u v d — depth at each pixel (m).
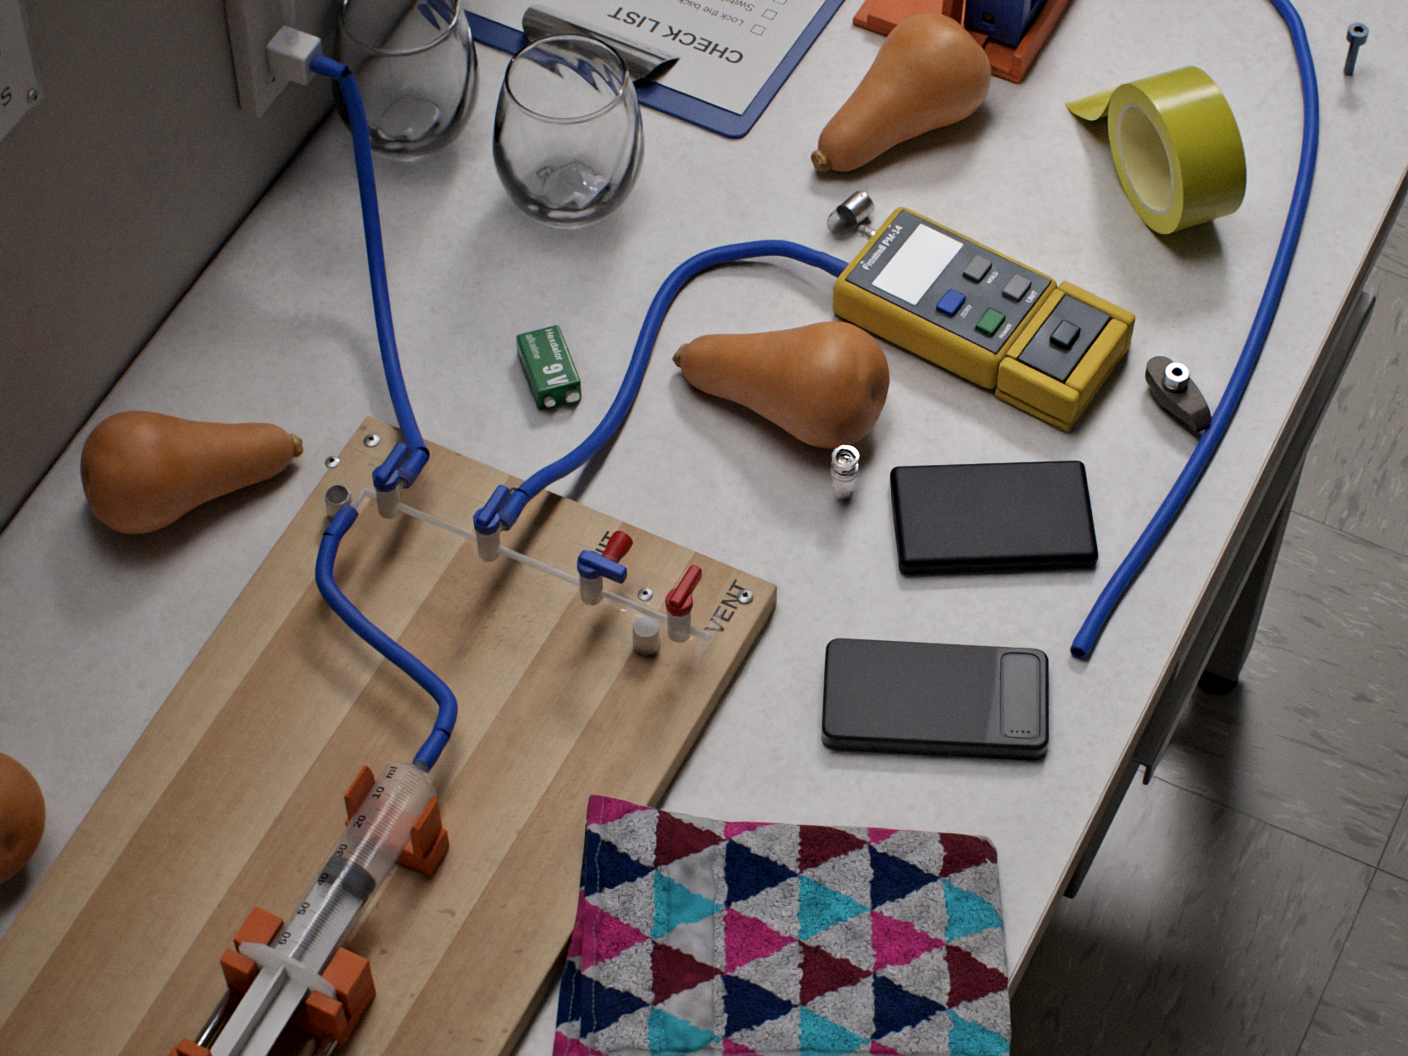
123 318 1.605
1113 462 1.627
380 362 1.640
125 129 1.522
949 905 1.444
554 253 1.693
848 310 1.661
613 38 1.774
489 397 1.630
